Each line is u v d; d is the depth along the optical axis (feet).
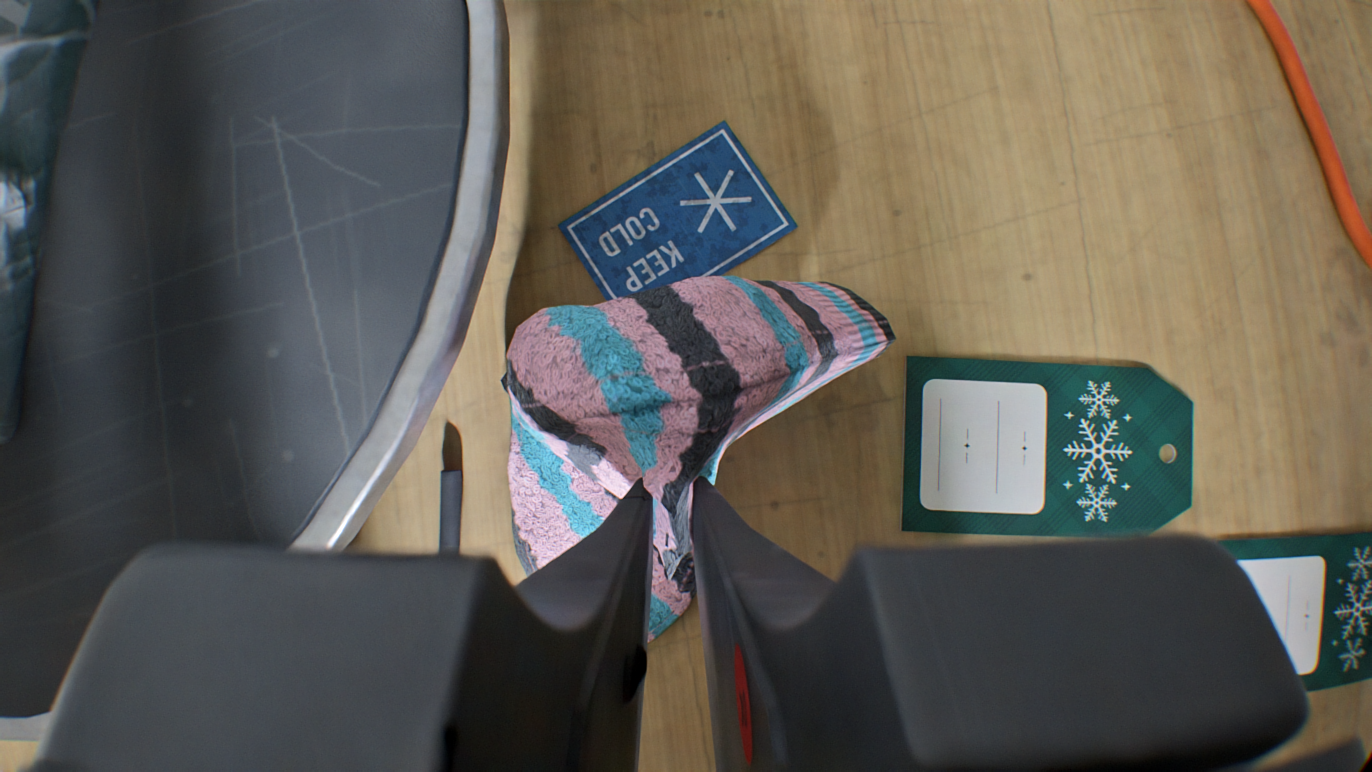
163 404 0.540
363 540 0.672
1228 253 0.656
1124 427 0.644
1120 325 0.656
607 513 0.632
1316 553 0.621
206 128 0.560
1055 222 0.668
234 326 0.543
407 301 0.538
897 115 0.685
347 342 0.537
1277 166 0.662
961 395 0.654
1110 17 0.684
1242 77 0.672
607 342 0.399
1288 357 0.644
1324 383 0.639
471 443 0.675
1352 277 0.647
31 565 0.534
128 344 0.546
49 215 0.562
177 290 0.548
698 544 0.406
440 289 0.546
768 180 0.685
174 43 0.570
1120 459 0.641
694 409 0.382
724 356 0.395
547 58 0.708
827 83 0.691
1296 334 0.645
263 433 0.534
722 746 0.320
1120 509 0.637
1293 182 0.659
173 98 0.565
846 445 0.658
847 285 0.672
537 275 0.687
